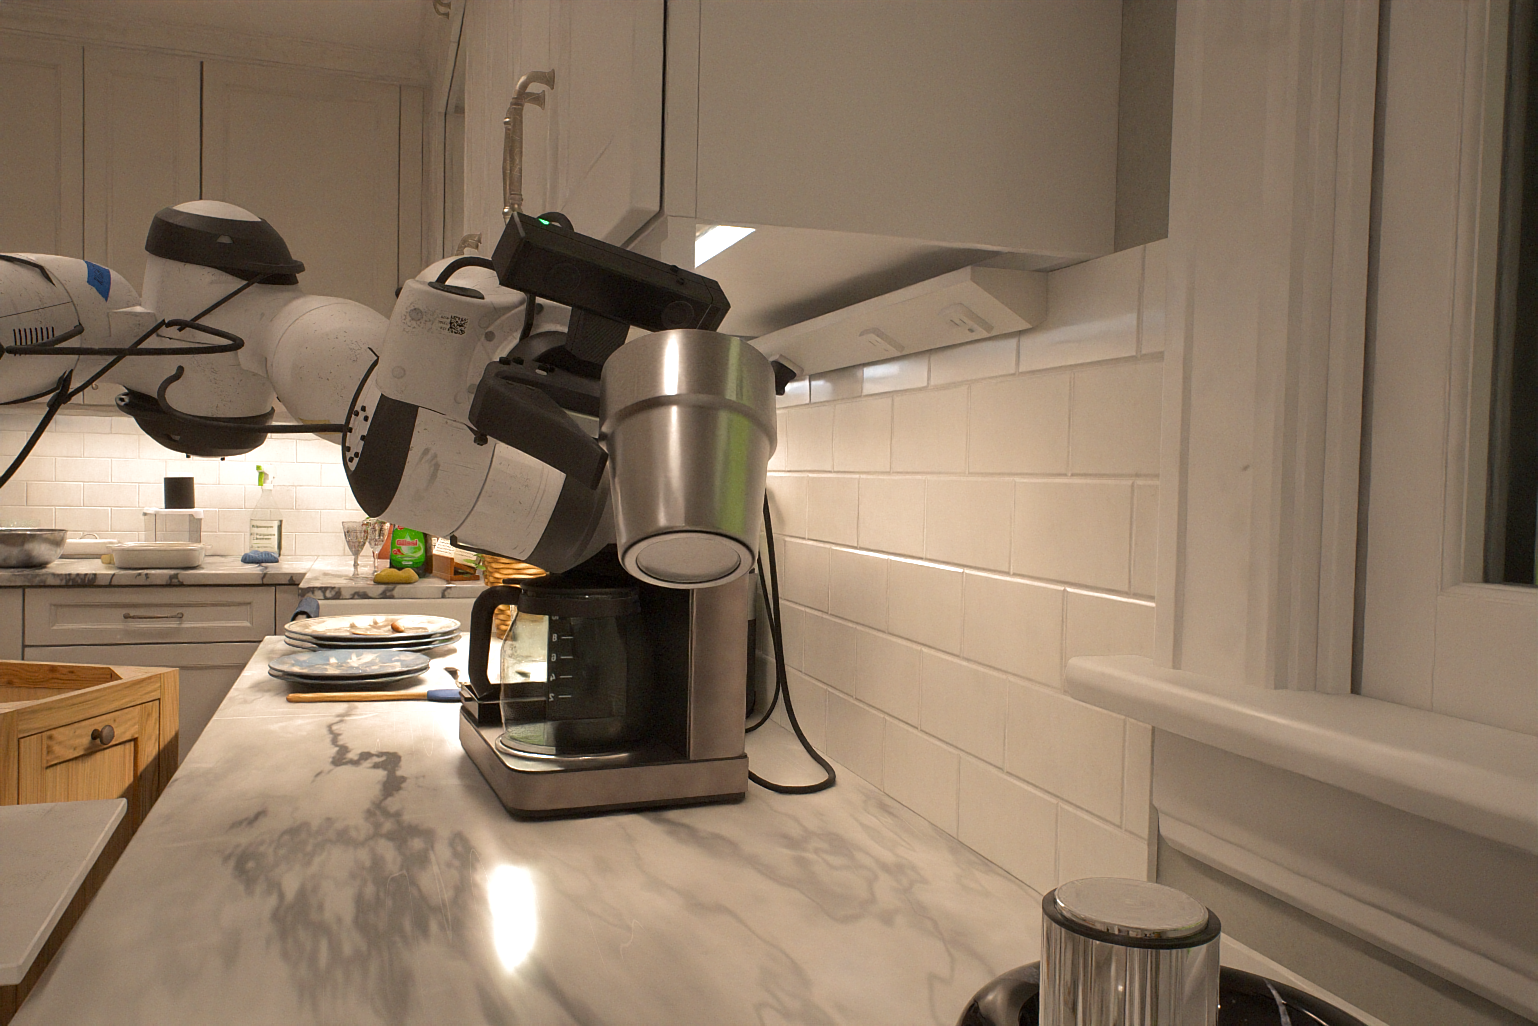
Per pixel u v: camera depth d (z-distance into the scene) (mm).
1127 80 788
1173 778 706
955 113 760
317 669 1627
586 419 598
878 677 1145
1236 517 661
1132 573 762
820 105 732
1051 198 783
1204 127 688
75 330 885
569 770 1013
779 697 1424
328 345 901
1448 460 587
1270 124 643
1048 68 779
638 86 699
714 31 709
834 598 1257
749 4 715
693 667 1052
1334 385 630
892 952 751
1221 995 561
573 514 774
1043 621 863
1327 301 634
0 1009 1613
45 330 879
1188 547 696
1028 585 884
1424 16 602
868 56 740
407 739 1305
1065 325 841
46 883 767
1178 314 700
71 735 1728
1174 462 702
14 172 3331
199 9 3301
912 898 848
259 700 1501
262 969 705
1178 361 700
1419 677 599
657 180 704
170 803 1042
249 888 838
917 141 752
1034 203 780
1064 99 784
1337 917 594
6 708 1628
